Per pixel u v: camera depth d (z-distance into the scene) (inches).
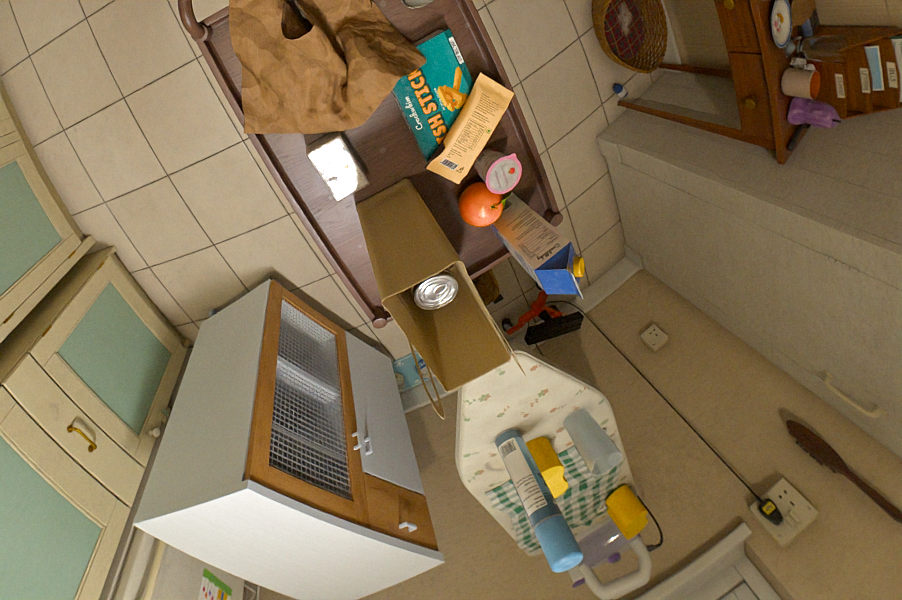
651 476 16.92
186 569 15.36
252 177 50.59
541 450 13.66
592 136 50.77
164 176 50.58
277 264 49.93
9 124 46.47
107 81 51.15
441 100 21.29
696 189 29.74
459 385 12.64
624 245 49.38
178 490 16.80
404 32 22.87
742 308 22.66
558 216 21.10
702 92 39.55
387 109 22.66
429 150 21.17
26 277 33.39
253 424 21.71
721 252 26.05
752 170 23.45
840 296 11.92
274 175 21.61
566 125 50.89
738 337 23.12
